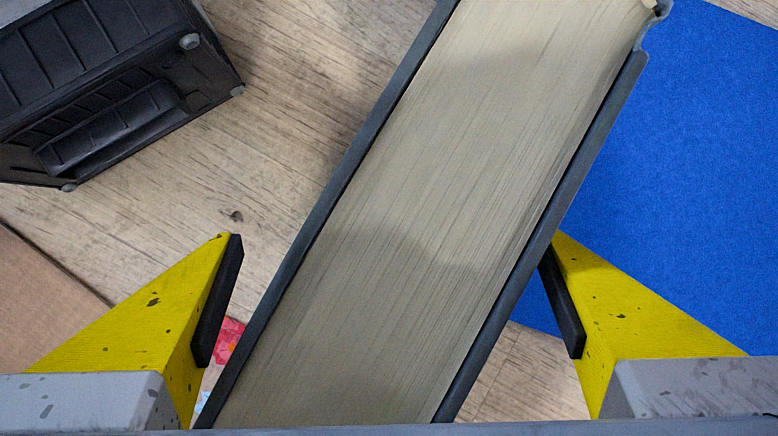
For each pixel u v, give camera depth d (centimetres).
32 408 7.4
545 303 32.9
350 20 32.9
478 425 6.0
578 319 9.7
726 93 33.8
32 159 25.0
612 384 8.2
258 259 32.3
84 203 31.8
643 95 33.5
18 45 21.2
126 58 21.4
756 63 33.9
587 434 5.9
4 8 20.9
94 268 31.8
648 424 6.0
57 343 31.2
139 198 32.0
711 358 8.0
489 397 33.0
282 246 32.4
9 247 31.1
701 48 33.7
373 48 32.9
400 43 33.0
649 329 9.0
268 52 32.6
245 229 32.3
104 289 31.8
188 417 9.2
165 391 8.0
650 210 33.4
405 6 33.1
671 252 33.4
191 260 10.9
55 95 21.3
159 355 8.5
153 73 23.7
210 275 10.5
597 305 9.5
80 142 24.2
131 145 26.5
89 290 31.5
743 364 7.9
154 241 32.0
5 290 31.0
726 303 33.6
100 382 7.7
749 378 7.7
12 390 7.6
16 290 31.1
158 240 32.0
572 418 33.3
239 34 32.5
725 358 8.0
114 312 9.5
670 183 33.5
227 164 32.3
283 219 32.5
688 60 33.7
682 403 7.4
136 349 8.6
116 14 21.4
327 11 32.8
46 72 21.2
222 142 32.3
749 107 33.9
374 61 32.9
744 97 33.9
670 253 33.4
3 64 21.2
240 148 32.4
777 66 34.0
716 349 8.5
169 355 8.5
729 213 33.7
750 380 7.7
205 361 9.6
